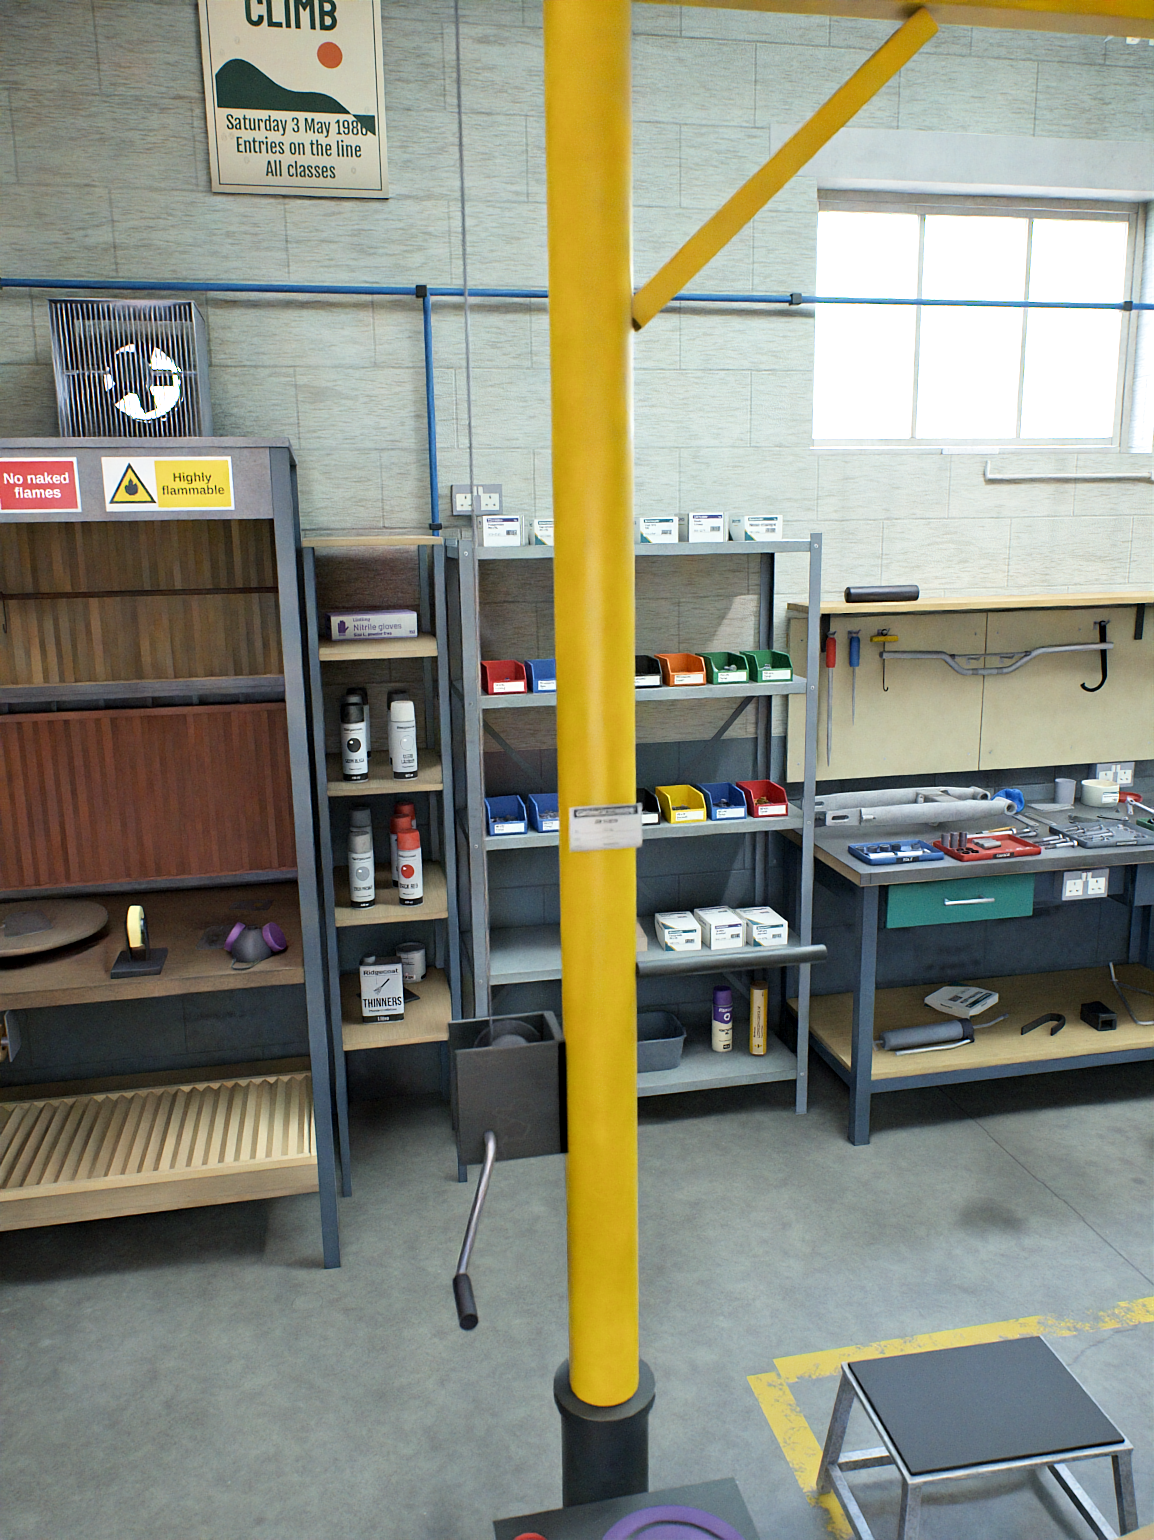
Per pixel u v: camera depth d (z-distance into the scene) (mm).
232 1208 3187
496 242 3332
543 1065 1509
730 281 3487
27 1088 3463
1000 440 3892
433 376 3337
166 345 3213
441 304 3336
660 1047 3584
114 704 3349
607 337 1307
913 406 3810
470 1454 2332
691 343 3500
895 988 4036
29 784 3189
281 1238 3049
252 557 3198
